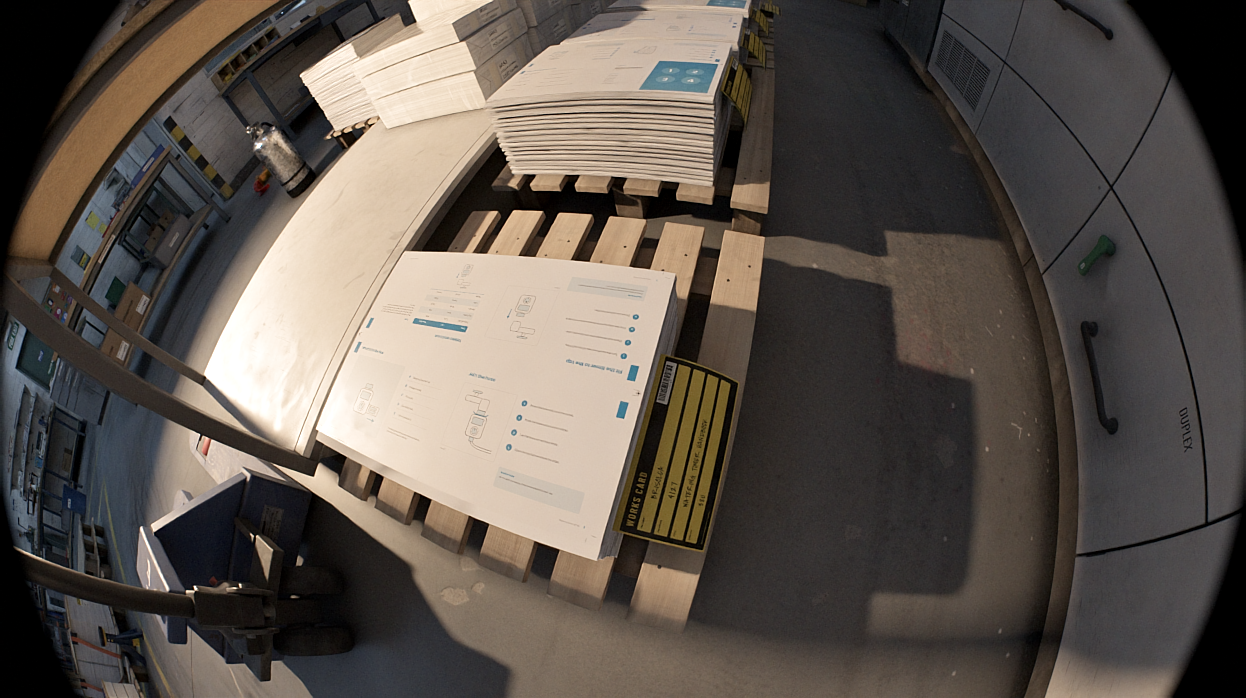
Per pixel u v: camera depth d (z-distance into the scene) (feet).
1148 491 0.549
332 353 1.915
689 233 2.100
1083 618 0.728
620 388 1.349
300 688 1.632
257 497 1.680
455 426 1.380
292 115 5.929
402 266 1.801
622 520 1.297
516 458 1.299
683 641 1.680
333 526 2.160
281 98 6.449
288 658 1.740
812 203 2.691
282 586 1.459
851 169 2.829
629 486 1.340
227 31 0.977
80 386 3.578
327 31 6.522
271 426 1.792
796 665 1.526
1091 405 1.149
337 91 3.555
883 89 3.508
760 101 2.669
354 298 2.066
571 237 2.209
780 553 1.791
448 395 1.438
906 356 2.093
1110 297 0.976
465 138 2.652
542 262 1.637
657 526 1.298
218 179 5.648
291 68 6.172
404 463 1.349
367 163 2.901
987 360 1.970
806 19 4.942
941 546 1.608
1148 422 0.634
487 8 2.230
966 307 2.150
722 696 1.521
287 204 4.484
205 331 3.653
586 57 2.133
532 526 1.217
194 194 6.839
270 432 1.775
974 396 1.900
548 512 1.211
